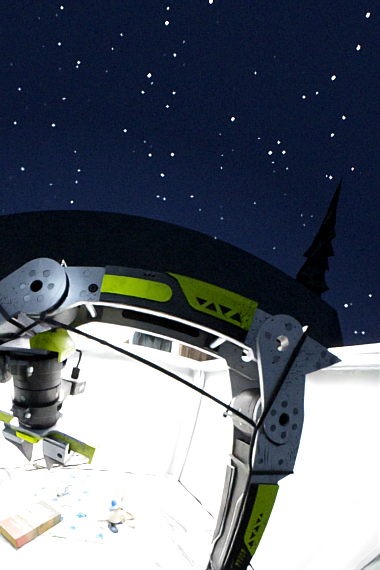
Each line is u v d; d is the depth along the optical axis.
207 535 0.635
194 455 0.868
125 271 0.067
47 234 0.405
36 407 0.188
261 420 0.096
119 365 0.721
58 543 0.595
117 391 0.808
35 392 0.172
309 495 0.281
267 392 0.084
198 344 0.115
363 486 0.144
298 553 0.319
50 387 0.172
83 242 0.421
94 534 0.625
